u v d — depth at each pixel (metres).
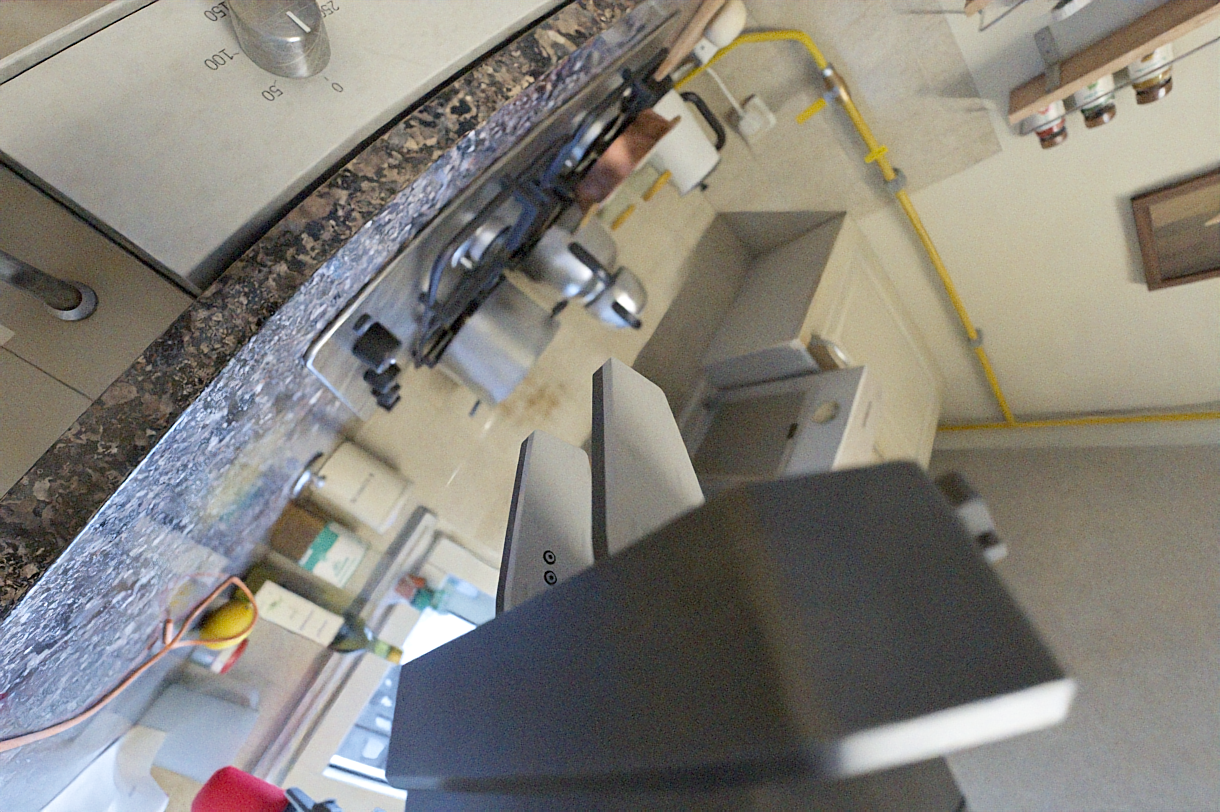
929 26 0.591
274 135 0.167
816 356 0.831
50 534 0.128
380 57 0.191
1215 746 0.628
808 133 0.850
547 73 0.242
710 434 1.009
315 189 0.191
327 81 0.178
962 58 0.602
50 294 0.145
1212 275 0.611
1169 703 0.701
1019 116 0.558
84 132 0.134
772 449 0.799
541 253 0.664
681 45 0.544
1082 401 0.982
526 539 0.092
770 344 0.870
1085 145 0.599
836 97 0.724
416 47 0.200
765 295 1.029
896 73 0.670
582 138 0.460
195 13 0.151
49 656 0.163
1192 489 0.846
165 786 0.531
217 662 0.520
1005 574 1.076
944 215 0.830
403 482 0.655
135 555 0.186
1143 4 0.449
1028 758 0.818
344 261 0.197
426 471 0.765
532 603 0.054
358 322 0.265
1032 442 1.193
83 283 0.160
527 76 0.234
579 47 0.254
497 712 0.050
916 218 0.839
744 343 0.965
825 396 0.773
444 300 0.539
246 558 0.470
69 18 0.131
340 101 0.181
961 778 0.887
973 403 1.213
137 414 0.143
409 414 0.754
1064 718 0.811
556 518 0.103
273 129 0.167
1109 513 0.955
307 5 0.156
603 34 0.270
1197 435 0.863
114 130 0.138
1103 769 0.720
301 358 0.234
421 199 0.228
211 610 0.463
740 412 0.964
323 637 0.576
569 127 0.393
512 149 0.301
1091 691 0.802
